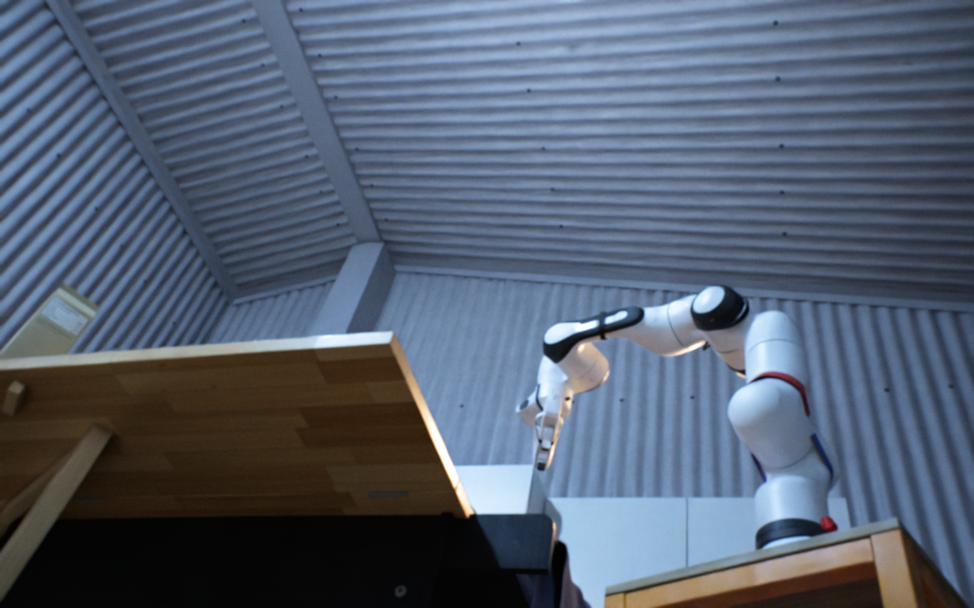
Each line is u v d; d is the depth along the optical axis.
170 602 1.234
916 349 3.583
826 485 1.386
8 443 1.295
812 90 3.336
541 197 4.242
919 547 1.059
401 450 1.141
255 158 4.602
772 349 1.569
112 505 1.366
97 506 1.375
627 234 4.194
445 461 1.152
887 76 3.192
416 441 1.122
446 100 4.078
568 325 1.951
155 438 1.222
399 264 5.010
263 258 5.029
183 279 4.766
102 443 1.210
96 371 1.141
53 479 1.163
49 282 3.870
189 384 1.126
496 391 4.019
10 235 3.711
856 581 1.114
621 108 3.730
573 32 3.569
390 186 4.602
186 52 4.218
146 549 1.322
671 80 3.535
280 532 1.277
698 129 3.636
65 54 4.072
